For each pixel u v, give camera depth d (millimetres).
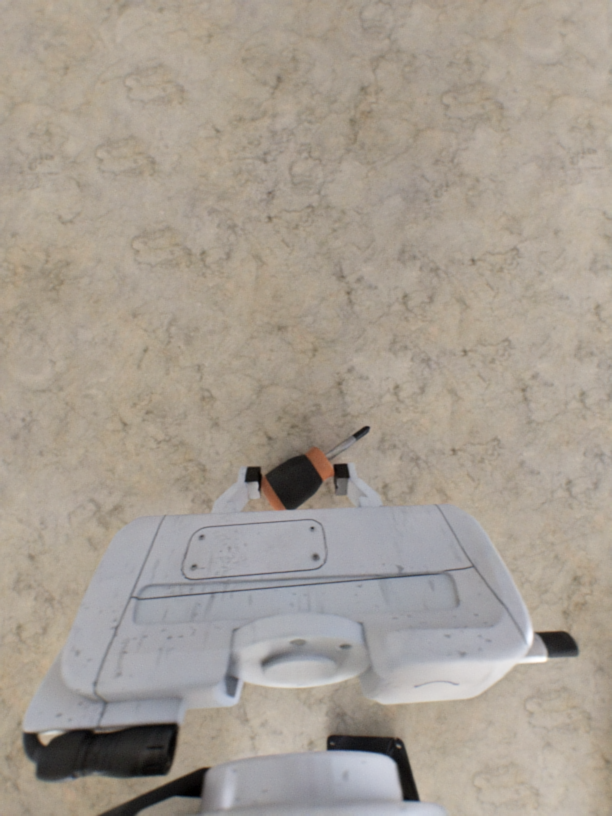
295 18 231
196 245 228
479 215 225
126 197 230
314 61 230
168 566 134
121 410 227
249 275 227
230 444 225
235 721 220
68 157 232
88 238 230
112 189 231
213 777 82
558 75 227
